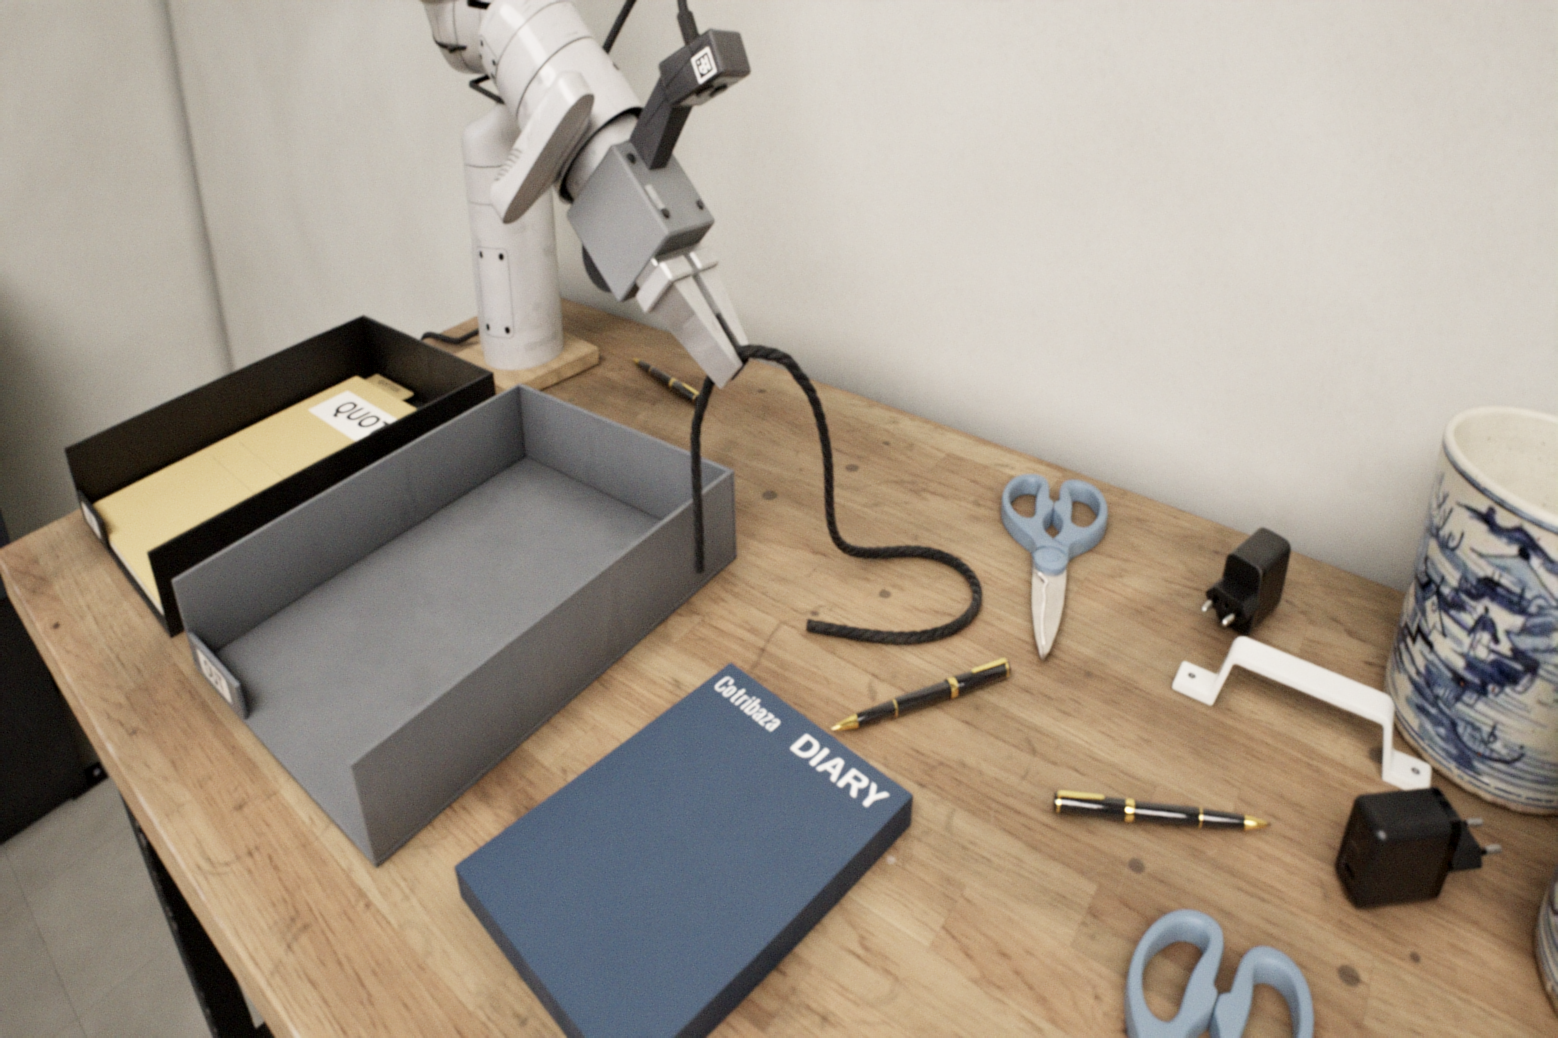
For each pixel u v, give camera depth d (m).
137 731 0.596
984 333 0.880
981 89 0.808
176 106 1.917
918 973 0.456
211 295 2.079
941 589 0.709
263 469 0.859
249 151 1.764
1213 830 0.514
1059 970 0.452
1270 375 0.721
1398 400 0.661
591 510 0.802
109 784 1.675
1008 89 0.792
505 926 0.459
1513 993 0.414
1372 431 0.680
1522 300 0.587
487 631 0.675
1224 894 0.479
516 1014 0.442
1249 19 0.652
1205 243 0.724
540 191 0.592
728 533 0.732
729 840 0.502
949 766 0.567
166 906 0.924
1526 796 0.494
